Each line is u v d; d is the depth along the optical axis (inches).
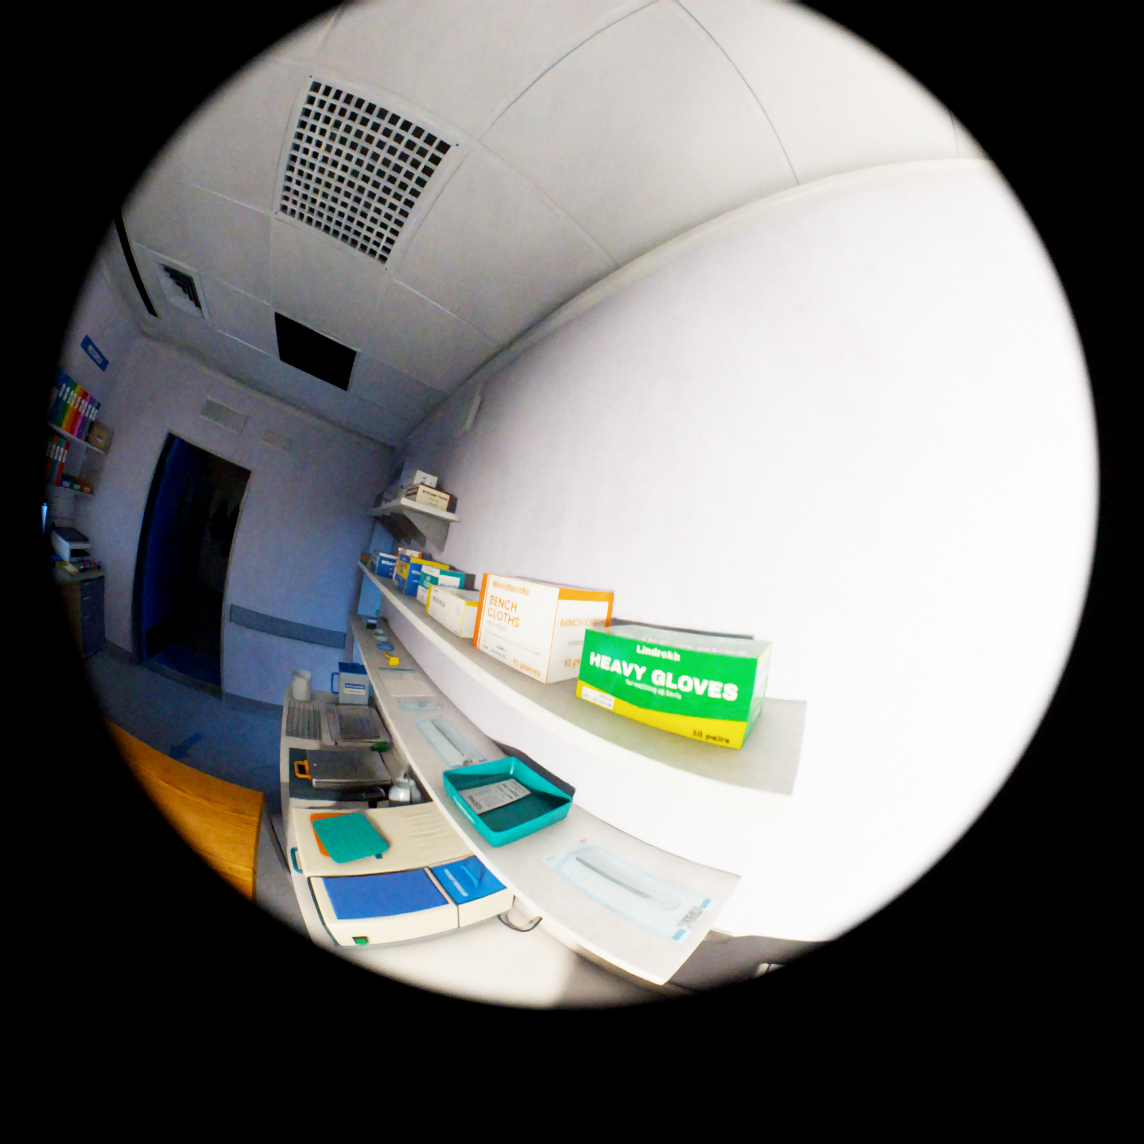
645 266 26.53
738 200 18.77
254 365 50.95
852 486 10.26
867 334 10.58
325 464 80.94
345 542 82.91
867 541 9.06
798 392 13.49
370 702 44.48
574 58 7.88
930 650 5.02
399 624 45.00
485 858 6.82
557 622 12.74
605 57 7.58
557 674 12.23
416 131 16.22
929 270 6.65
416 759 14.39
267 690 48.94
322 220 21.06
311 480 76.73
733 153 14.16
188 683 27.10
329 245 25.34
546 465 28.09
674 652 8.71
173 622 39.30
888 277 9.27
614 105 12.33
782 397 14.18
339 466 84.65
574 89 11.05
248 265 23.08
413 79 7.88
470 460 42.25
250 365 50.72
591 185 20.95
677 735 7.24
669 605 15.31
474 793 12.22
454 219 25.11
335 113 8.20
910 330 8.37
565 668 12.67
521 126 14.88
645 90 10.35
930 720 3.44
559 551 22.98
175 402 37.56
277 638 57.90
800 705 8.05
